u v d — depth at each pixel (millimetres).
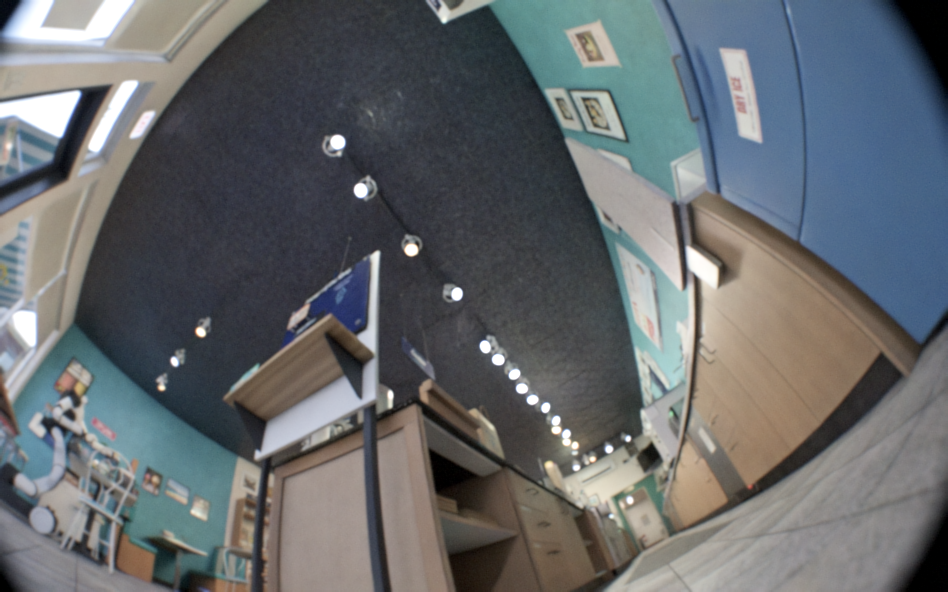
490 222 3254
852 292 319
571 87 2031
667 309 2867
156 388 3556
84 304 2404
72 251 1644
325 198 2775
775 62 241
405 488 735
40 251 1013
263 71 1920
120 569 912
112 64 663
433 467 1182
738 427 1088
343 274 1593
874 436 161
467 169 2896
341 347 930
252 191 2540
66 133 719
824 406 442
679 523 3997
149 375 3390
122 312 2717
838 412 418
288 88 2091
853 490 120
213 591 1905
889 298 187
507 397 4965
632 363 5259
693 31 373
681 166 1054
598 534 2212
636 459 7041
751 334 792
